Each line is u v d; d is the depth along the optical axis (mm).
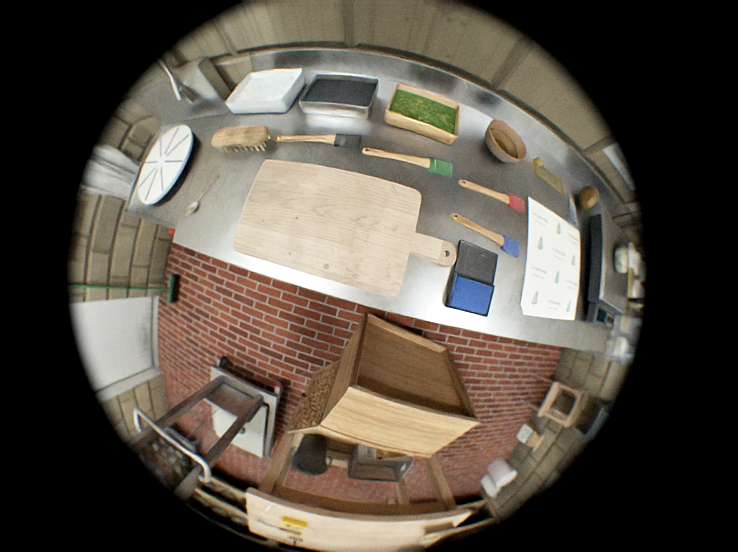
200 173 358
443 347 1030
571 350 1080
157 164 464
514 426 1175
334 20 213
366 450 972
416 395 630
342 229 333
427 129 332
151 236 998
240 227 334
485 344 1210
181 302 1221
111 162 459
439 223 352
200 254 1234
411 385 679
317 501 423
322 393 890
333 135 351
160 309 1218
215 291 1225
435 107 338
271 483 442
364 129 359
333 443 990
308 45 291
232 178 356
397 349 901
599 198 343
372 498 1149
